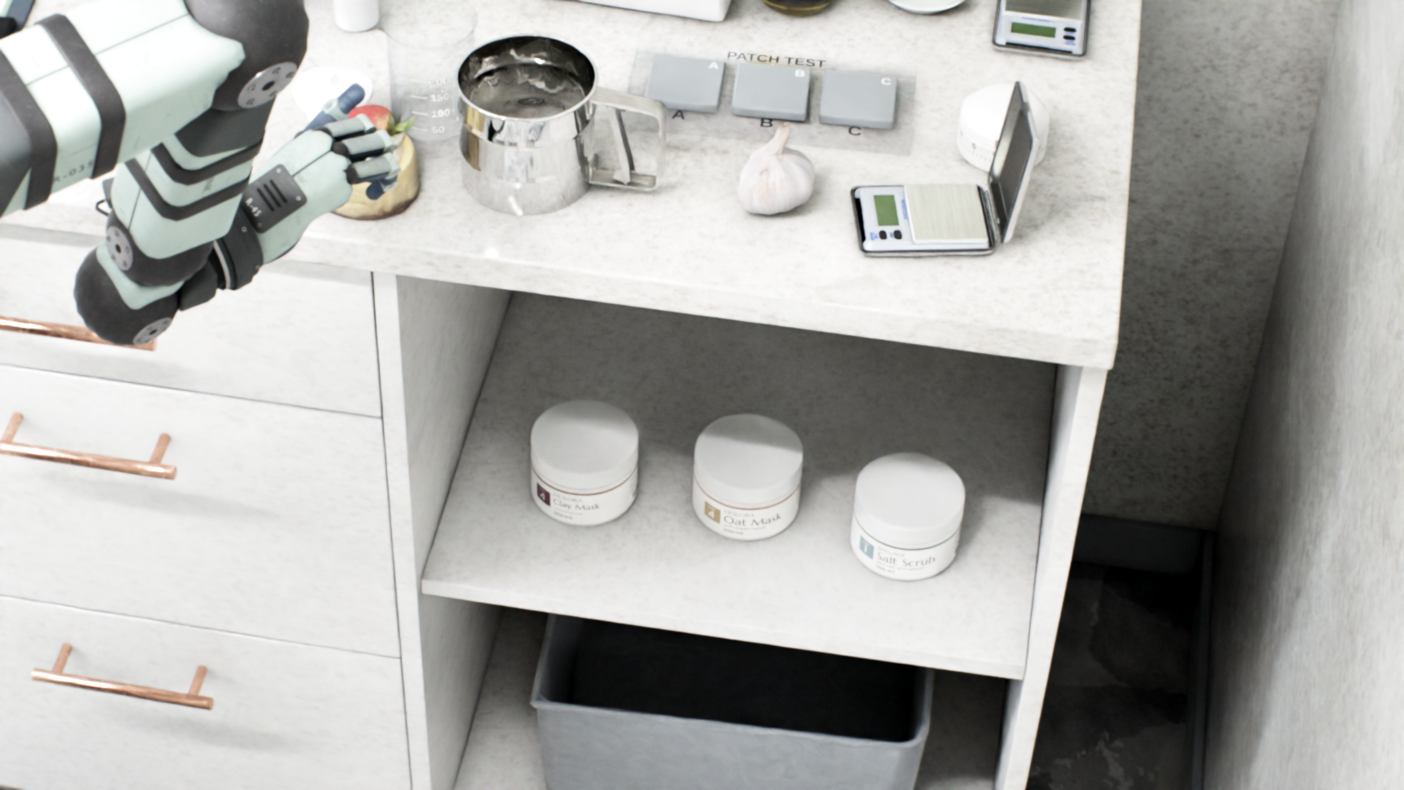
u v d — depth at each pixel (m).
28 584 2.347
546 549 2.296
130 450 2.197
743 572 2.283
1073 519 2.068
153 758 2.500
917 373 2.460
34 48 1.421
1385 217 1.969
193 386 2.130
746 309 1.944
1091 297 1.938
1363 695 1.773
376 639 2.315
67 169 1.440
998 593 2.273
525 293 2.523
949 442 2.399
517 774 2.591
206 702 2.354
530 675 2.679
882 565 2.271
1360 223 2.099
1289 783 2.058
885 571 2.275
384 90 2.087
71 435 2.197
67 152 1.423
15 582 2.348
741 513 2.281
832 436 2.400
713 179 2.020
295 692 2.388
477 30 2.144
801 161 1.974
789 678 2.679
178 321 2.081
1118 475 2.875
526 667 2.686
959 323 1.919
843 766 2.455
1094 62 2.136
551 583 2.268
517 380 2.441
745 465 2.281
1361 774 1.733
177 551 2.278
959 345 1.934
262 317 2.062
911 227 1.968
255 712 2.420
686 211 1.993
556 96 2.026
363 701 2.380
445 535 2.304
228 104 1.493
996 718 2.654
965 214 1.978
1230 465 2.837
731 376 2.451
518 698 2.658
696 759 2.478
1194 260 2.649
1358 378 2.001
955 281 1.946
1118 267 1.962
